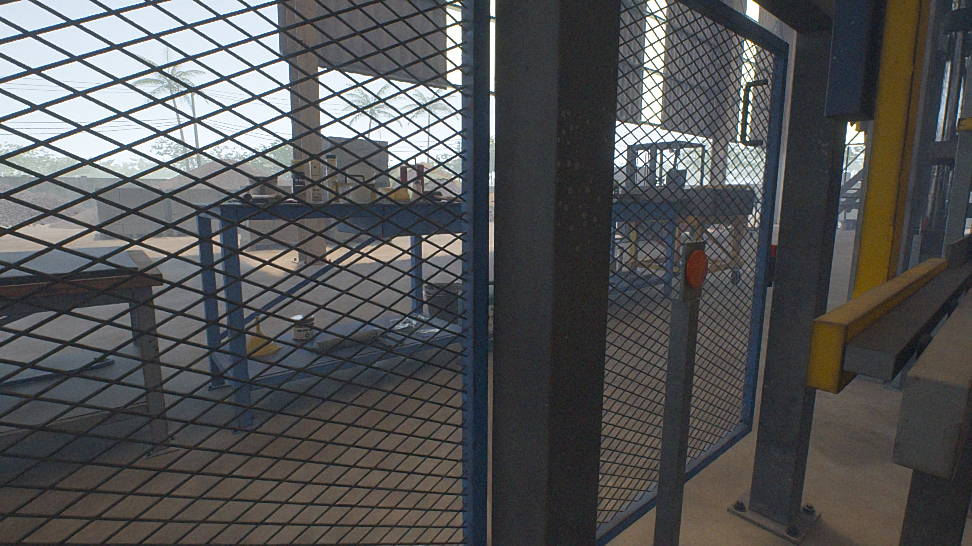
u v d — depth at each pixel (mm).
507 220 538
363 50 6615
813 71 1070
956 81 2183
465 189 553
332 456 1564
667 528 734
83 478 1415
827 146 1064
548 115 475
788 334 1165
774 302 1184
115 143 340
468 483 607
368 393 2074
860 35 708
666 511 733
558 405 522
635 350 2677
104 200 340
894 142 698
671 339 700
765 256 1149
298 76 5648
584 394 550
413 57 7116
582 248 514
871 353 446
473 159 536
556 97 465
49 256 1726
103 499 1318
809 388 1166
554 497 538
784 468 1199
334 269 5649
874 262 731
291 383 2178
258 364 1906
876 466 1498
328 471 1477
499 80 526
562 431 532
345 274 5285
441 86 7459
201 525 1221
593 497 591
